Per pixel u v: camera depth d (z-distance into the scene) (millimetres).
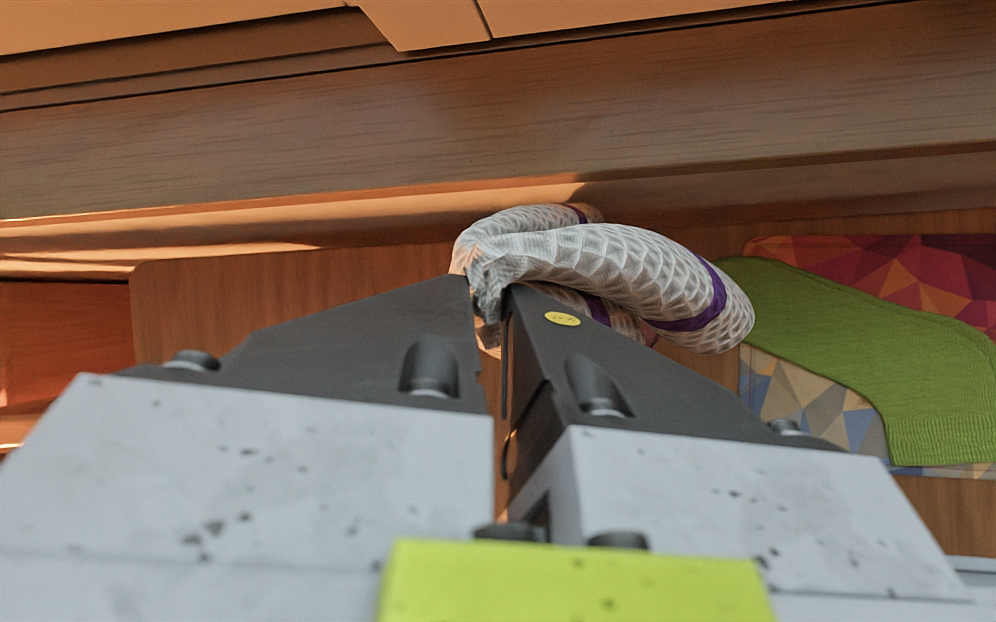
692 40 265
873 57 251
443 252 497
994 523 430
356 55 294
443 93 287
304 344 74
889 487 68
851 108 254
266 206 329
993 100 244
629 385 82
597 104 274
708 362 462
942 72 247
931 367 426
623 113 272
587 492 57
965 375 422
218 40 308
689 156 267
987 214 421
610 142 273
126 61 319
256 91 305
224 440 53
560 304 115
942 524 436
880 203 495
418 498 52
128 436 51
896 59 250
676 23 265
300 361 69
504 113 282
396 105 292
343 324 83
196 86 312
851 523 62
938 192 446
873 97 252
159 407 54
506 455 94
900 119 251
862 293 434
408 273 504
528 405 86
